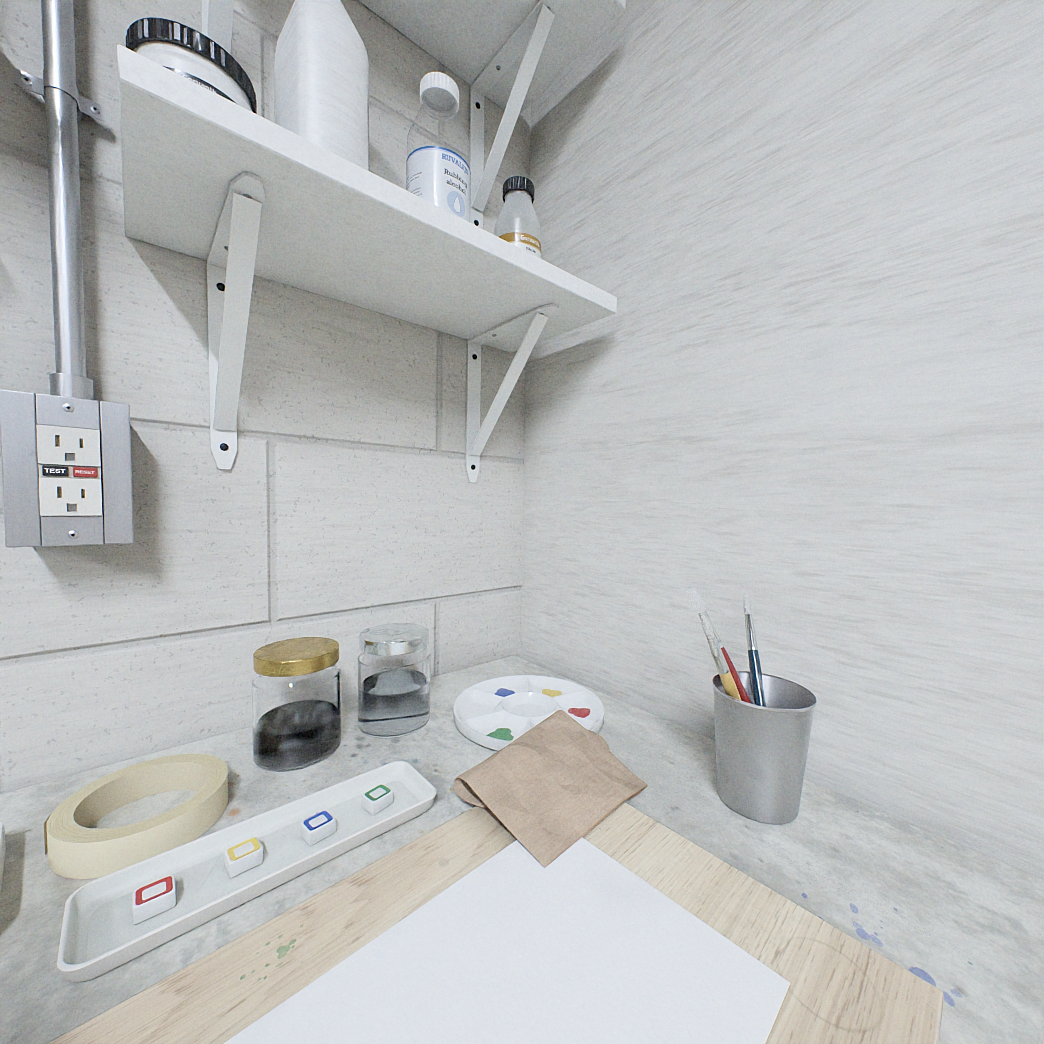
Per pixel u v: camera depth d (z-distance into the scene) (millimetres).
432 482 609
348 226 375
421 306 526
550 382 665
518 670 649
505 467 690
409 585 595
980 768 332
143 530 415
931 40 343
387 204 347
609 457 585
